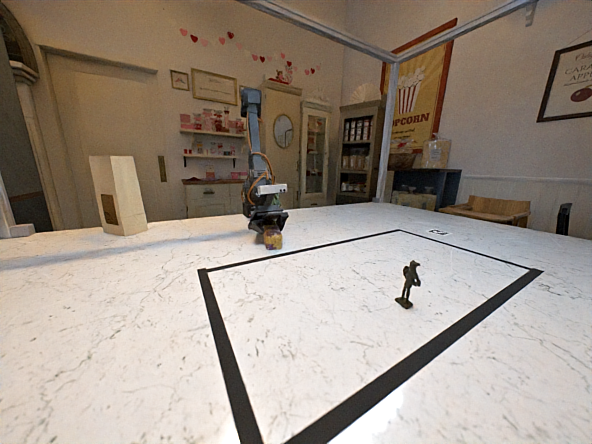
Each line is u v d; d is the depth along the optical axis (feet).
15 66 4.943
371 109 8.048
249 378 0.804
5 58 3.346
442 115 6.978
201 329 1.039
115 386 0.765
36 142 5.688
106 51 6.176
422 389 0.778
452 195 6.850
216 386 0.773
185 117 7.412
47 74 5.806
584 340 1.024
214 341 0.969
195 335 1.002
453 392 0.770
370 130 8.404
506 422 0.682
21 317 1.092
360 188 9.144
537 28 5.062
